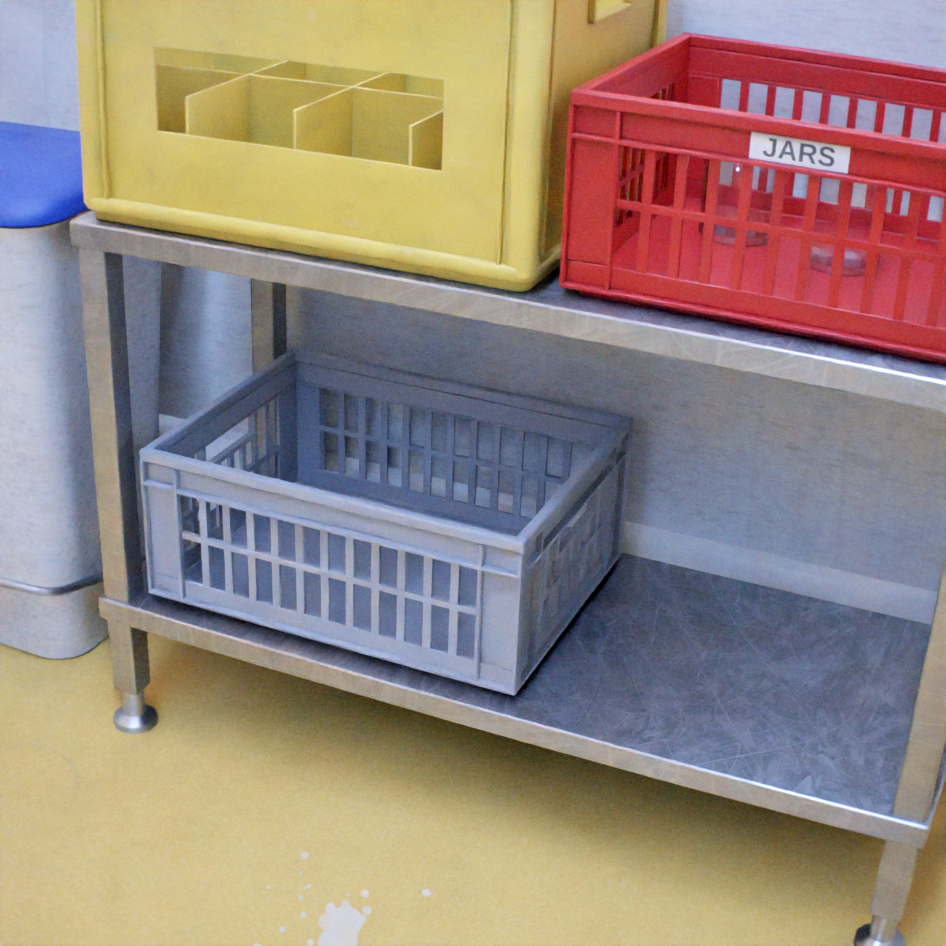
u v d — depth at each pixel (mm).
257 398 1690
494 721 1444
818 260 1345
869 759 1389
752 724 1434
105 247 1408
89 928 1380
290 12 1251
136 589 1592
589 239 1244
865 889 1466
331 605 1574
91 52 1336
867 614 1615
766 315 1209
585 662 1519
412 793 1582
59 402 1614
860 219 1434
